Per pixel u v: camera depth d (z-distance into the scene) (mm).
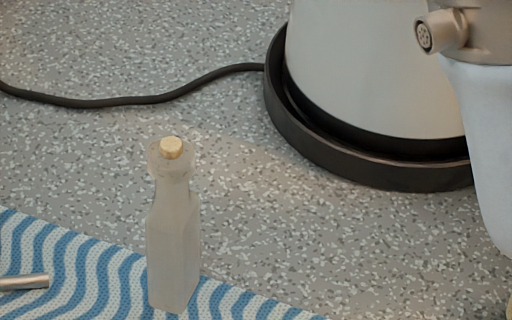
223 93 727
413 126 644
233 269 617
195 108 715
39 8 788
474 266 624
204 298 599
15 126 697
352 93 644
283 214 649
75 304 594
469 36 263
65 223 638
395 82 627
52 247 623
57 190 657
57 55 750
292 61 682
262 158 683
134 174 669
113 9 790
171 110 713
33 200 651
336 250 629
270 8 797
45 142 687
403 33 607
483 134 272
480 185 282
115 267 614
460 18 262
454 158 667
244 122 706
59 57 749
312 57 656
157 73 740
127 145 688
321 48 646
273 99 692
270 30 778
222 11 792
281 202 656
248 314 593
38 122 701
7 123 699
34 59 746
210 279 609
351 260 624
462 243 636
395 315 596
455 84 275
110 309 592
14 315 587
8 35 765
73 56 750
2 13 783
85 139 690
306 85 671
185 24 780
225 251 626
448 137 651
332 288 609
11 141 687
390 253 629
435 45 261
